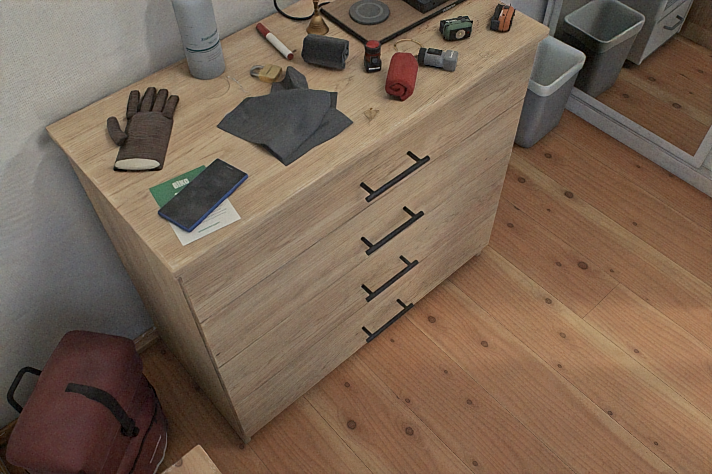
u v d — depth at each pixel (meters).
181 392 1.804
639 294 1.985
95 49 1.223
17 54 1.128
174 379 1.828
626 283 2.009
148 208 1.100
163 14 1.277
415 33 1.392
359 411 1.766
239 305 1.236
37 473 1.330
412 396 1.791
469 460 1.682
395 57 1.258
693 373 1.824
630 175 2.284
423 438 1.719
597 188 2.248
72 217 1.427
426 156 1.311
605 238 2.116
